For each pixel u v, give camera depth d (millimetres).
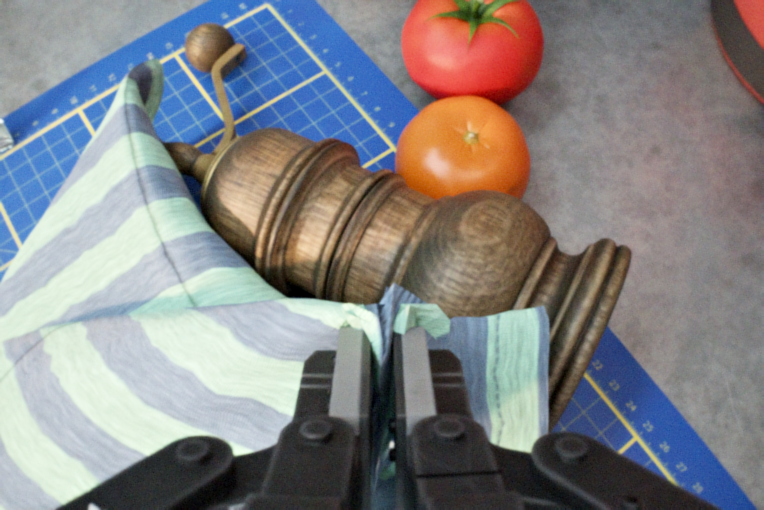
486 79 259
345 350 134
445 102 252
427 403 116
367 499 118
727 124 301
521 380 164
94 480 166
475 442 103
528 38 260
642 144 293
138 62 296
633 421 243
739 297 267
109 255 222
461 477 95
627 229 277
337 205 212
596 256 193
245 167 218
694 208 282
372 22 313
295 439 104
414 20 266
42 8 312
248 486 100
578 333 181
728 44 304
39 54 301
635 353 257
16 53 301
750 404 250
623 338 259
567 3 324
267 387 155
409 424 113
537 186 283
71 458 167
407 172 249
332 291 214
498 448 110
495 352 158
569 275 197
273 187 214
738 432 246
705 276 270
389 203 213
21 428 177
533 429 172
